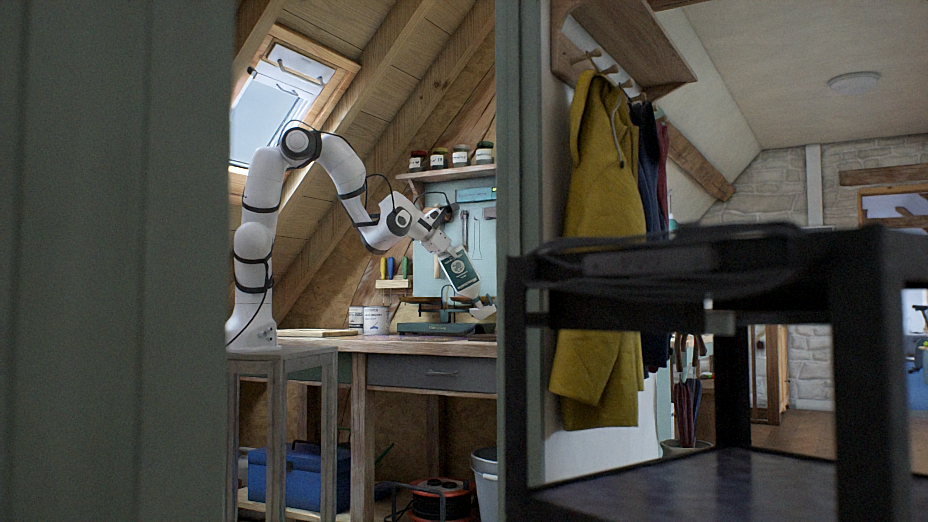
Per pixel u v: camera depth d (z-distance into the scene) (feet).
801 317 4.027
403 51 8.821
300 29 7.494
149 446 2.078
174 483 2.167
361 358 7.807
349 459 8.457
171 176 2.189
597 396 5.156
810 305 4.402
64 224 1.831
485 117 9.294
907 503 2.276
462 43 9.142
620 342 5.250
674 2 8.294
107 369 1.946
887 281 2.266
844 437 2.322
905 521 2.258
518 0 5.452
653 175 6.488
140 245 2.068
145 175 2.095
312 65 7.791
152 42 2.128
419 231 7.487
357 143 9.491
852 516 2.291
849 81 14.871
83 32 1.899
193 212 2.275
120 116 2.009
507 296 3.686
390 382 7.631
